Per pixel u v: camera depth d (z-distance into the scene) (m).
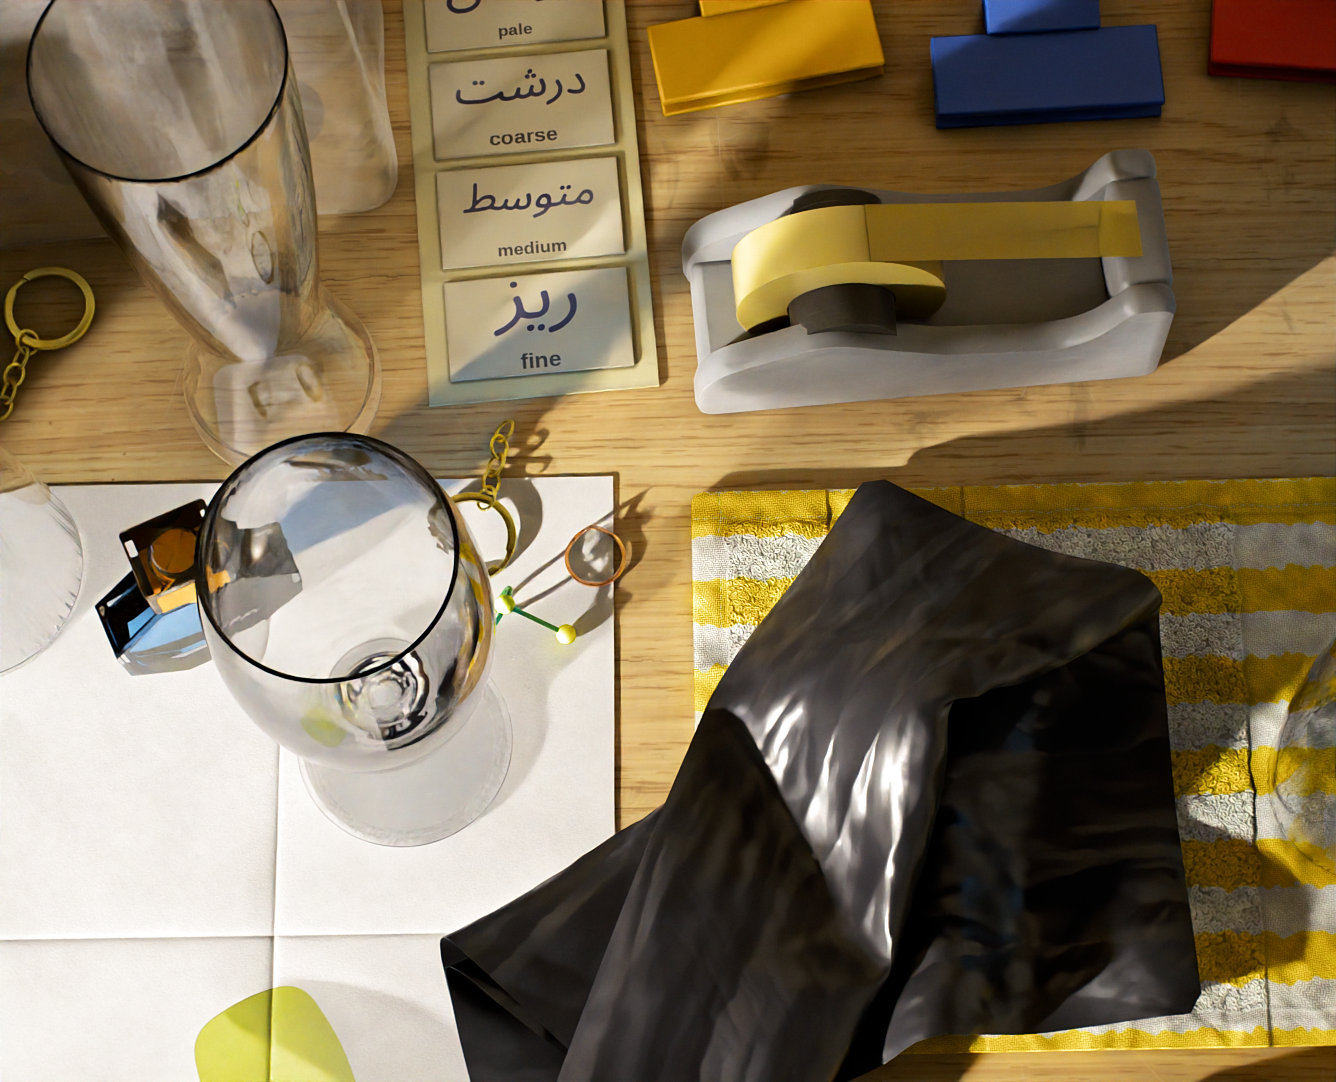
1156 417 1.017
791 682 0.962
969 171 1.045
